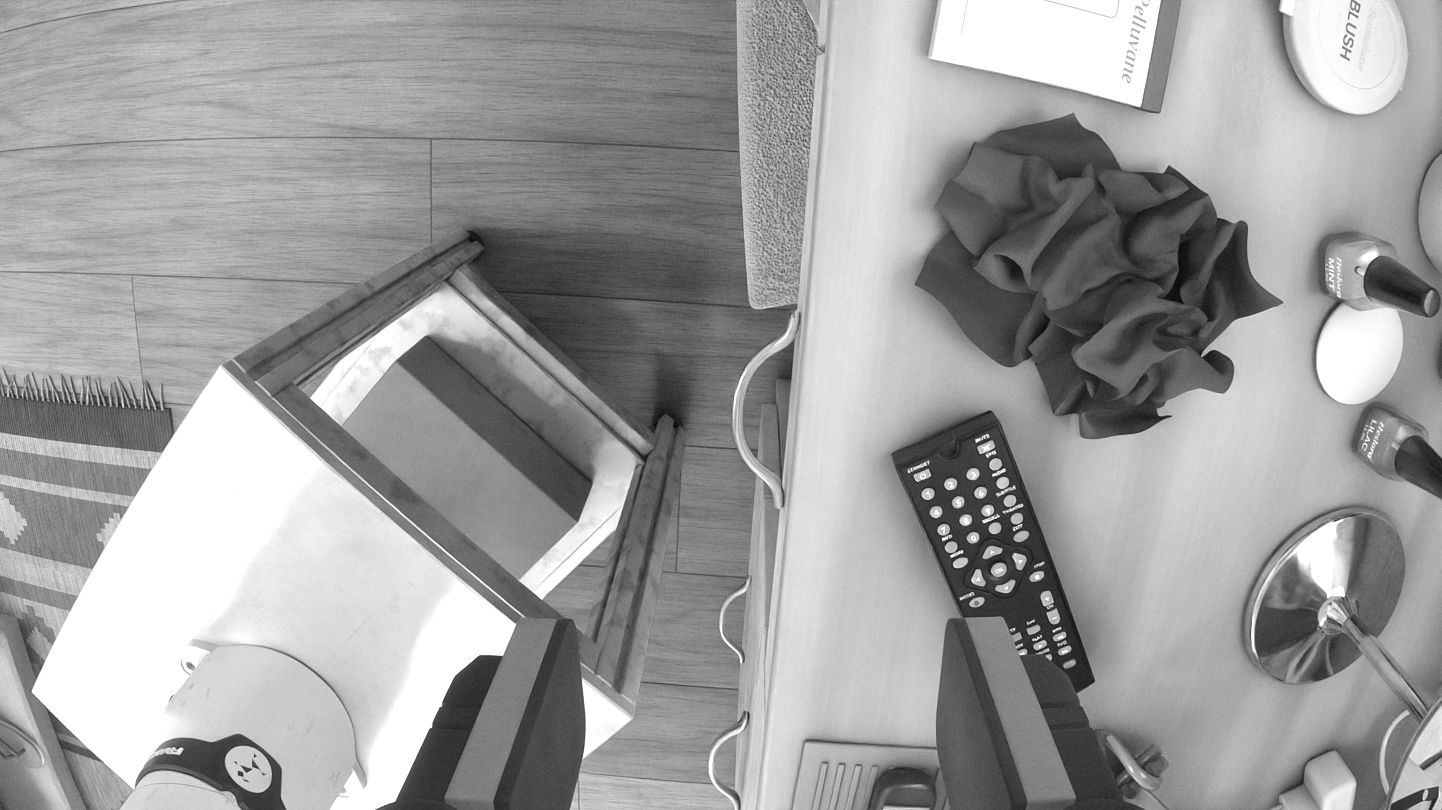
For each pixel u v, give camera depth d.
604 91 1.116
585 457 1.102
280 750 0.612
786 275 0.708
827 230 0.398
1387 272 0.340
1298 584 0.428
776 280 0.710
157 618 0.672
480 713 0.099
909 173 0.389
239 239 1.192
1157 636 0.453
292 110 1.136
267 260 1.199
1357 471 0.421
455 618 0.653
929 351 0.413
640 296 1.193
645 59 1.102
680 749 1.411
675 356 1.215
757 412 1.234
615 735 1.408
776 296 0.714
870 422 0.424
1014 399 0.417
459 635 0.657
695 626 1.339
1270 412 0.413
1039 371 0.412
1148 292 0.351
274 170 1.161
